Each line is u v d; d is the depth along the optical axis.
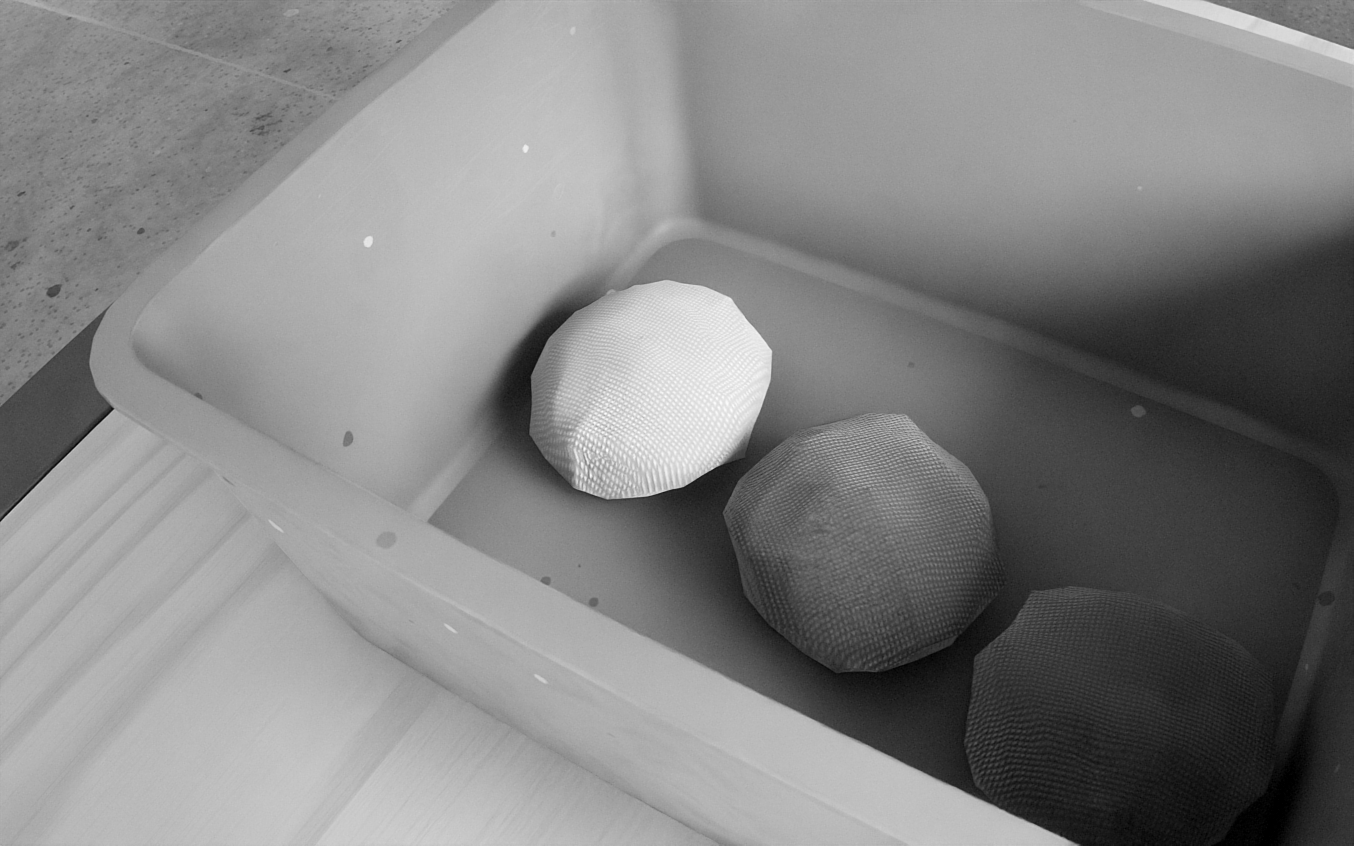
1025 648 0.328
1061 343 0.441
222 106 0.993
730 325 0.423
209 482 0.451
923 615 0.345
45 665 0.402
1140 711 0.304
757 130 0.457
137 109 1.011
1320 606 0.361
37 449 0.473
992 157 0.404
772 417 0.439
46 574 0.430
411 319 0.392
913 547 0.349
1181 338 0.407
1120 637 0.319
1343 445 0.392
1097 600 0.333
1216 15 0.595
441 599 0.232
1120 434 0.417
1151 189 0.375
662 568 0.401
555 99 0.421
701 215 0.506
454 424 0.431
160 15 1.128
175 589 0.420
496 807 0.355
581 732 0.311
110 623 0.412
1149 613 0.323
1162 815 0.295
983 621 0.375
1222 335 0.396
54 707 0.391
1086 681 0.314
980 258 0.437
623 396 0.399
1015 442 0.420
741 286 0.484
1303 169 0.337
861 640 0.346
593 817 0.350
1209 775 0.296
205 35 1.084
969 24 0.373
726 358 0.410
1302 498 0.390
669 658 0.216
